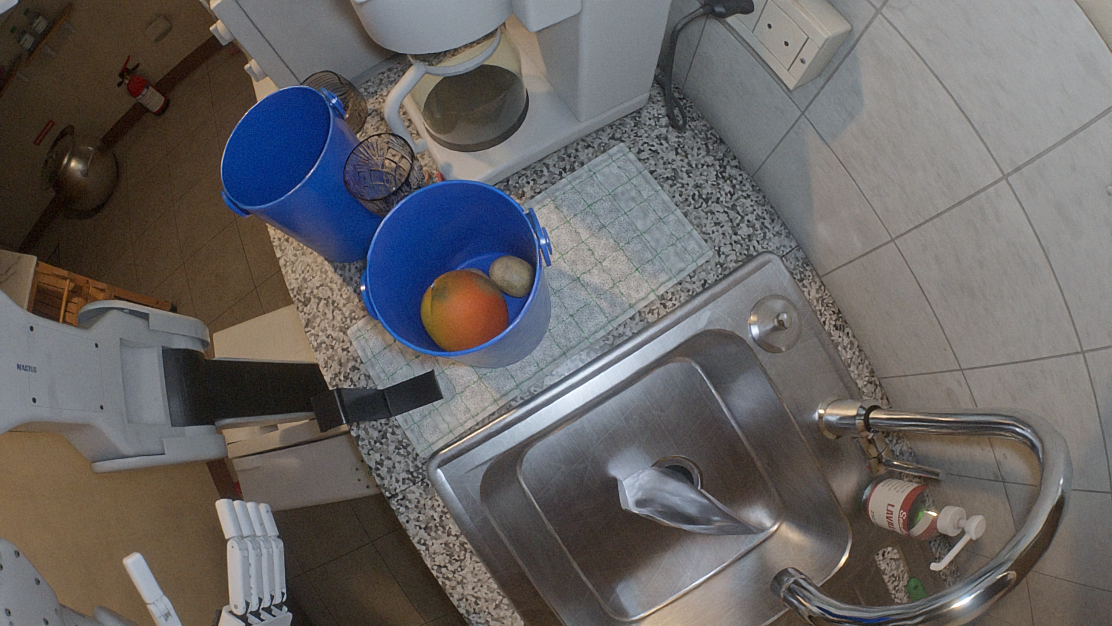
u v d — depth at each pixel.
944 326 0.336
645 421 0.640
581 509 0.614
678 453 0.629
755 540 0.597
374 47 0.585
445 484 0.460
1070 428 0.207
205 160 1.563
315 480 0.947
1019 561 0.113
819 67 0.315
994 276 0.257
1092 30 0.095
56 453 0.601
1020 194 0.205
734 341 0.508
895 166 0.313
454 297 0.380
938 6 0.191
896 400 0.457
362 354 0.489
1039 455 0.155
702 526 0.437
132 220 1.518
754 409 0.554
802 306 0.496
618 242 0.513
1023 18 0.137
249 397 0.639
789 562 0.505
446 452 0.467
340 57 0.562
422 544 0.448
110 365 0.359
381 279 0.342
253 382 0.659
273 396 0.696
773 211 0.524
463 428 0.472
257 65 0.515
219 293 1.436
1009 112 0.184
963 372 0.330
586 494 0.619
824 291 0.503
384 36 0.309
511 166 0.508
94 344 0.337
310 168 0.491
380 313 0.315
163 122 1.629
